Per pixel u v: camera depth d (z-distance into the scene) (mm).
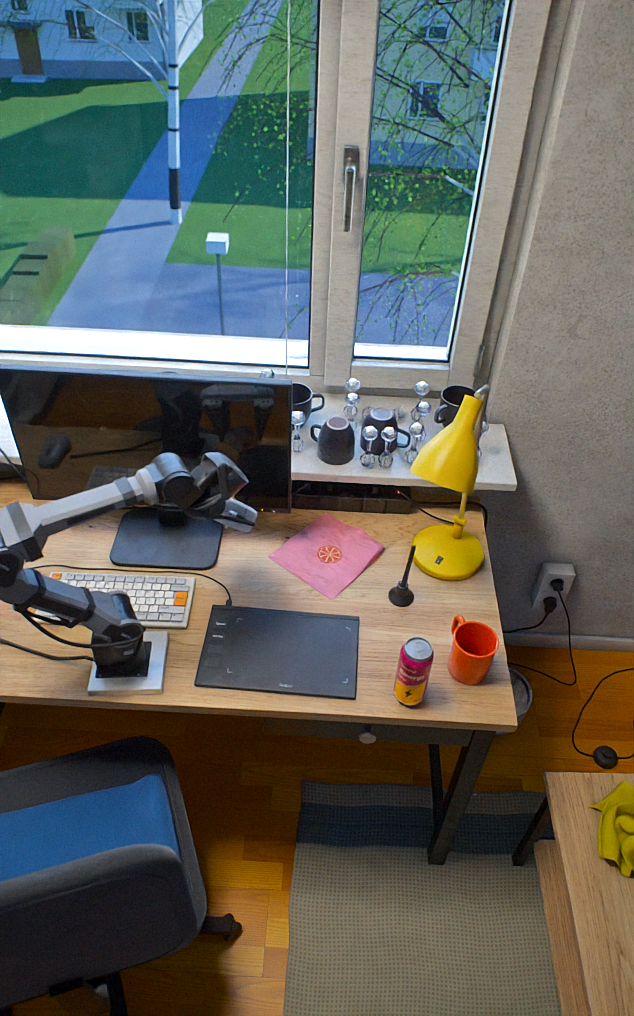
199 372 1827
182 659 1418
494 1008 1642
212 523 1666
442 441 1288
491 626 1498
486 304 1643
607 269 1503
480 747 1459
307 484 1662
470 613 1520
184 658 1420
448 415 1706
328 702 1361
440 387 1799
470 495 1949
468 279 1605
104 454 1459
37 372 1333
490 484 1631
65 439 1437
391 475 1634
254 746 2094
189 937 1153
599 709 2215
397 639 1467
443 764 2074
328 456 1639
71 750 2069
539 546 2070
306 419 1715
